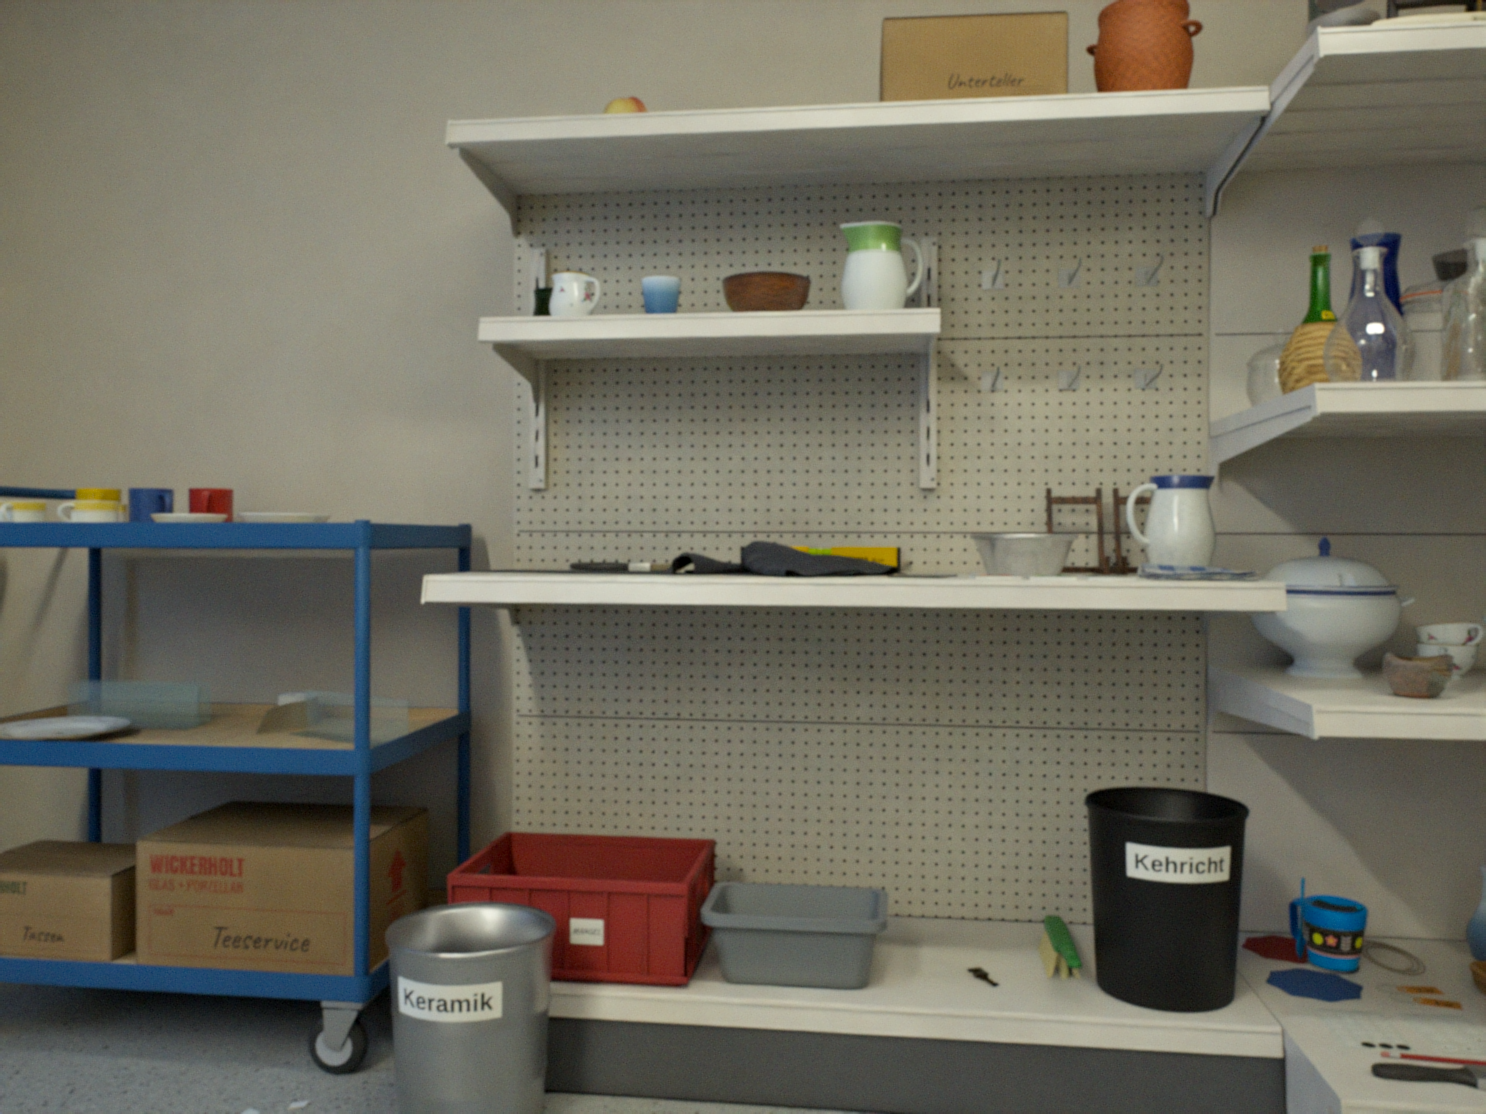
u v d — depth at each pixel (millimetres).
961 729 2309
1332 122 1974
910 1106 1855
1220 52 2289
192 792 2571
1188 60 1999
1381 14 2251
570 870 2257
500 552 2479
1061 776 2285
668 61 2426
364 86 2509
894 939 2192
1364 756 2215
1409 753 2204
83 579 2600
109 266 2587
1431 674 1732
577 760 2407
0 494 2346
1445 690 1858
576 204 2399
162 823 2580
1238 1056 1803
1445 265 2190
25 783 2621
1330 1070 1656
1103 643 2273
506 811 2481
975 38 1980
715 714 2370
